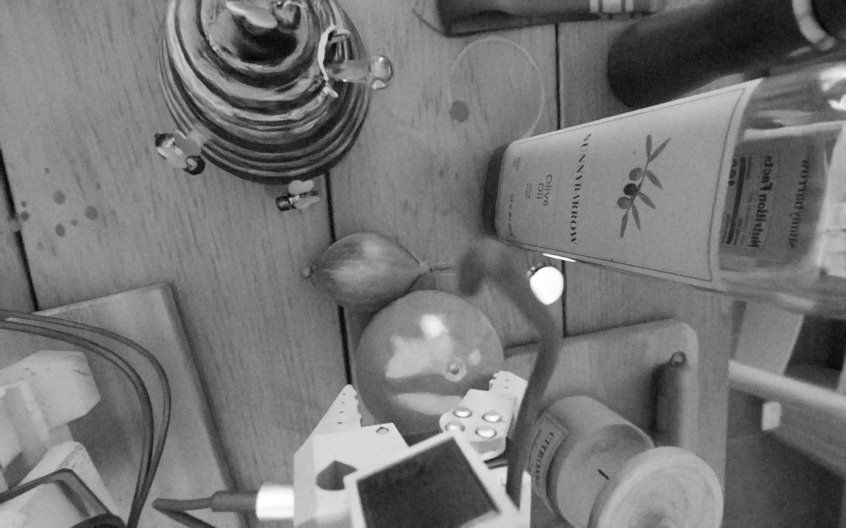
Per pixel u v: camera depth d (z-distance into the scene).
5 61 0.210
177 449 0.244
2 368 0.216
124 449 0.237
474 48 0.270
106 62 0.221
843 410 0.500
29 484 0.170
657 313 0.338
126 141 0.228
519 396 0.186
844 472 1.264
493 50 0.274
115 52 0.222
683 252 0.135
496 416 0.144
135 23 0.222
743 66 0.227
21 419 0.203
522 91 0.283
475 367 0.214
